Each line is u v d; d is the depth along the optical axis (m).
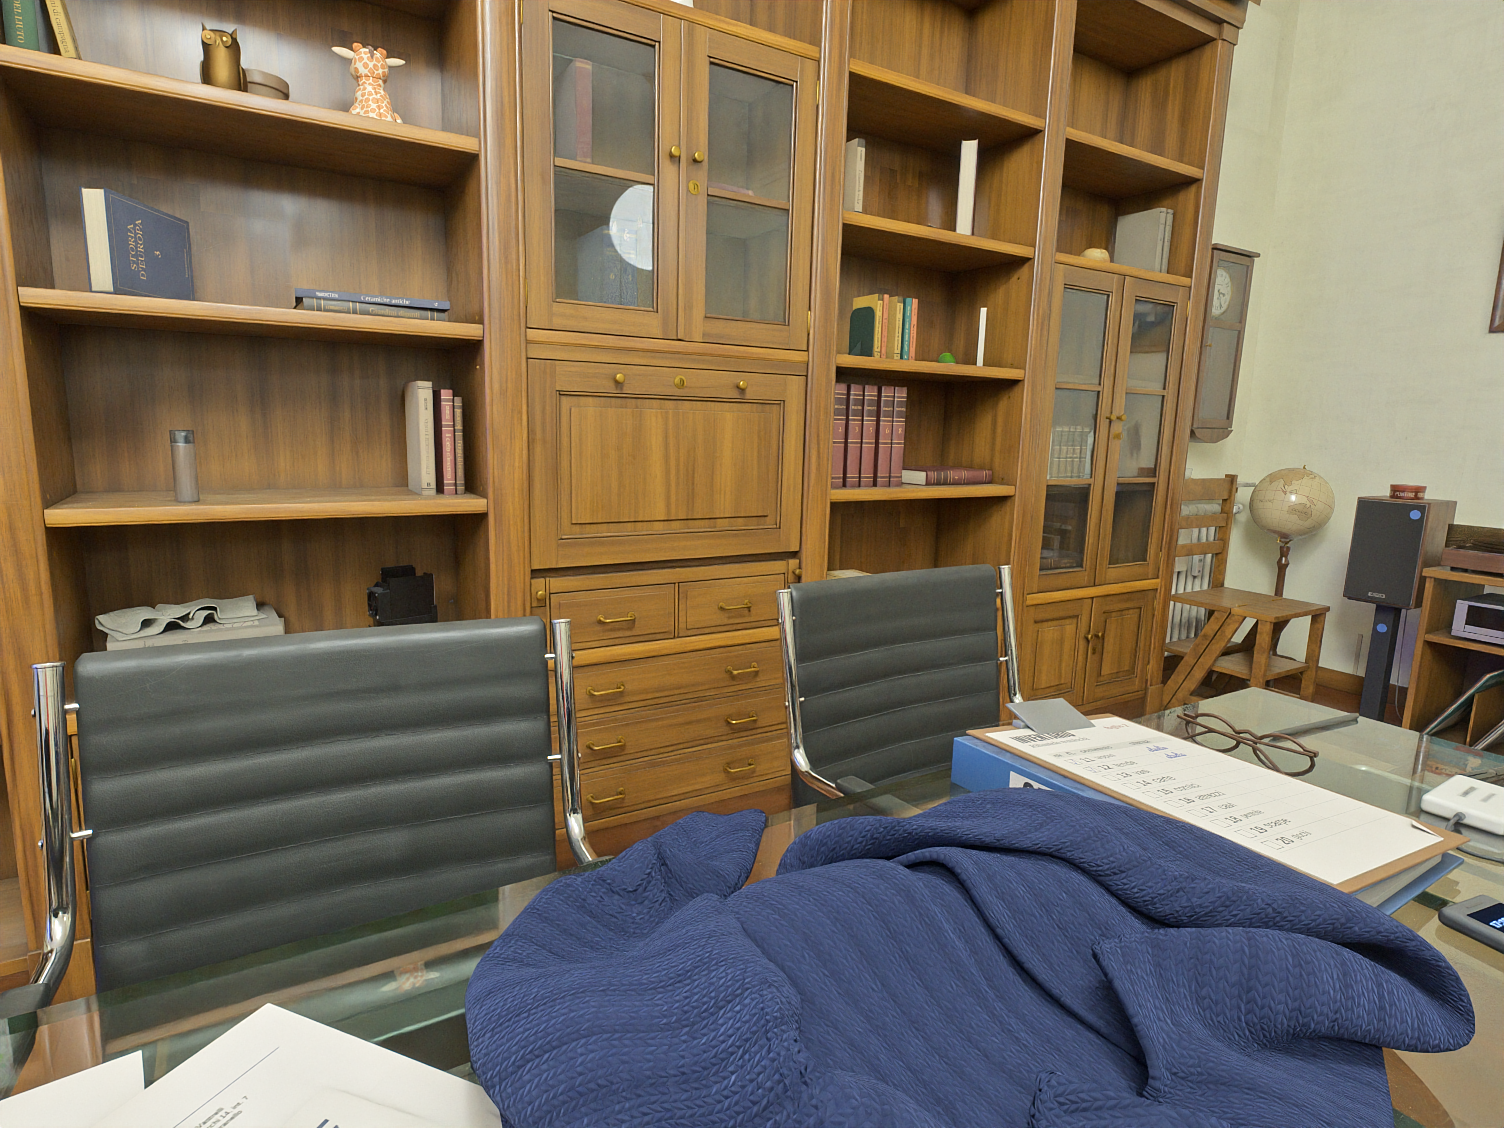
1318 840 0.608
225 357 1.729
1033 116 2.363
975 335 2.665
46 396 1.440
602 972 0.371
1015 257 2.452
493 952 0.461
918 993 0.411
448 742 0.950
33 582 1.357
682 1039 0.320
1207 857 0.532
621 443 1.872
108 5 1.549
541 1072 0.333
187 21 1.612
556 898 0.503
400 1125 0.379
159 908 0.823
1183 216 2.874
